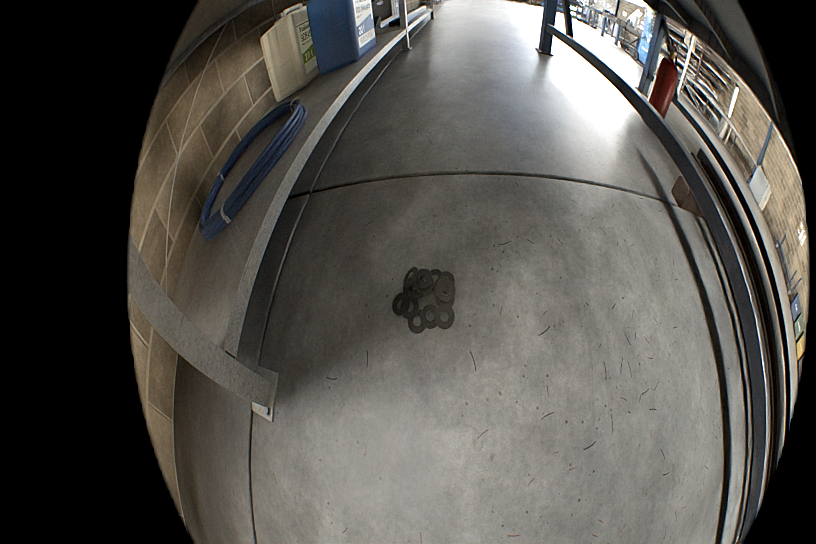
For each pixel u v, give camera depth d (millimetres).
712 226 278
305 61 608
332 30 564
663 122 408
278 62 519
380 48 800
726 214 422
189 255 257
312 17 480
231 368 185
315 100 537
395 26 1231
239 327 220
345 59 682
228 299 210
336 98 506
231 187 368
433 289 385
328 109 473
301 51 558
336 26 557
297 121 430
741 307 180
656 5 665
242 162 430
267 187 331
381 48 796
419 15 1568
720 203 453
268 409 257
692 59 3356
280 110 495
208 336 174
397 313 360
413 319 363
